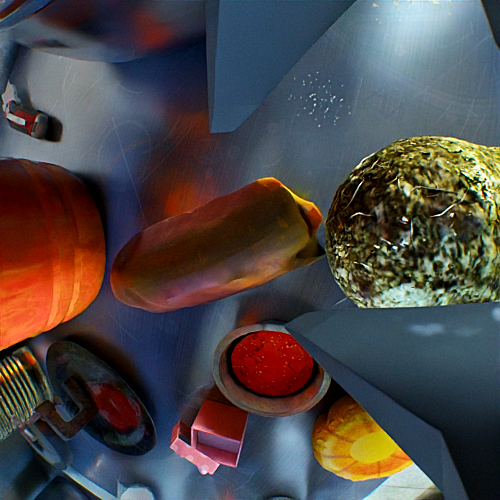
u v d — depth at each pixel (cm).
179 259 10.3
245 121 15.1
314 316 7.1
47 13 5.6
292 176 15.1
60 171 15.3
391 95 12.8
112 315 20.0
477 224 5.2
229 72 5.4
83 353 20.3
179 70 15.3
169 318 18.6
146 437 20.8
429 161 6.4
